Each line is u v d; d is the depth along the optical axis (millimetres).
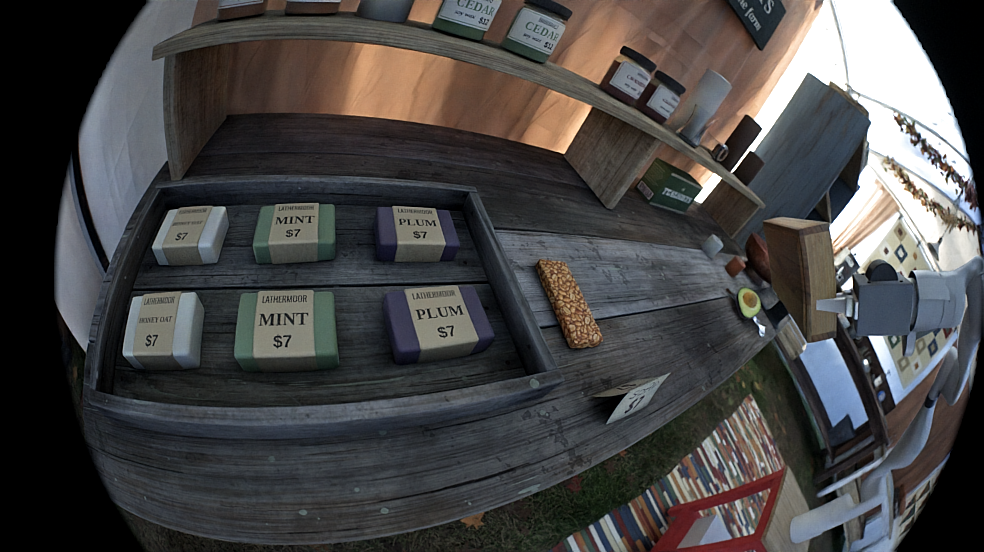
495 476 211
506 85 640
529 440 243
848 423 1327
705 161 590
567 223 508
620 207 663
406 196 346
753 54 692
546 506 844
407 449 198
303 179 270
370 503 158
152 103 230
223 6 125
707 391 381
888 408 1121
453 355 251
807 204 856
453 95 613
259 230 213
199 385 132
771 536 398
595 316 385
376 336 239
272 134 350
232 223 227
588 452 255
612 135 592
